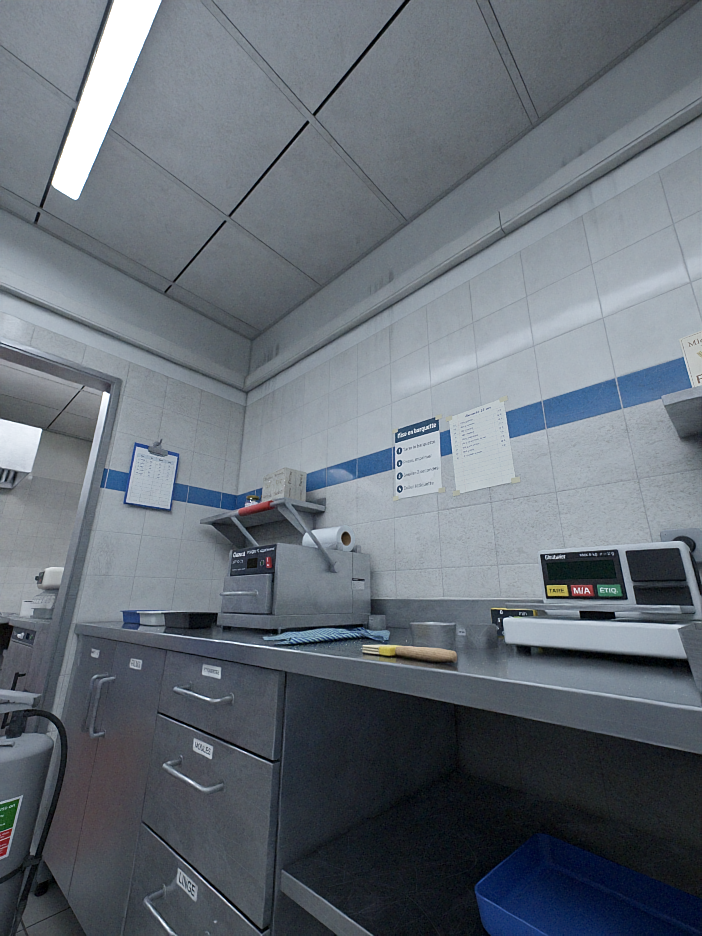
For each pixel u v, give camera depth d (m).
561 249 1.358
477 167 1.684
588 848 0.826
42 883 1.502
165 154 1.650
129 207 1.870
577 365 1.232
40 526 4.115
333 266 2.177
